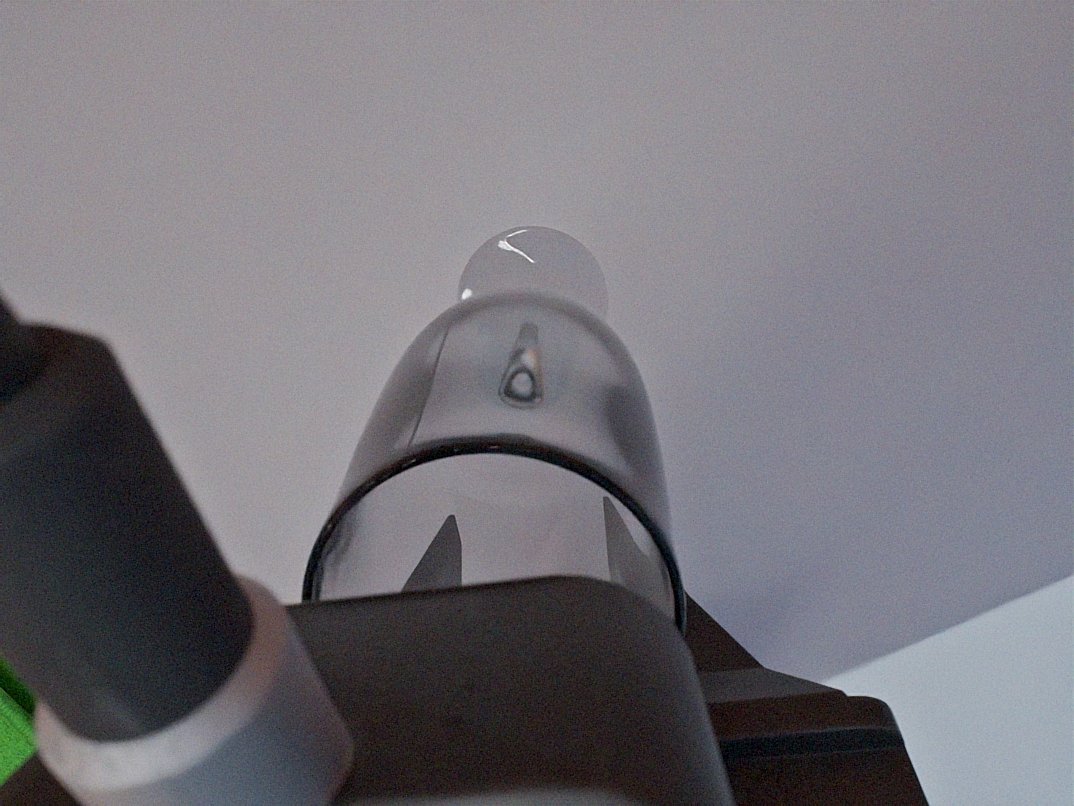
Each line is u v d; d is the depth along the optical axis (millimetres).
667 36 428
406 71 444
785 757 119
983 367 433
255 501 484
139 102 461
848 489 448
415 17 440
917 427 440
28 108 468
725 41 425
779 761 119
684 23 426
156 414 484
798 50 422
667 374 450
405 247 456
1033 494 438
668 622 62
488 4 435
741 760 120
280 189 459
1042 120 415
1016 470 438
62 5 459
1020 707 454
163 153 463
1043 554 442
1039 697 452
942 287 430
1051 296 425
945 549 447
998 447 437
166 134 462
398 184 452
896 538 449
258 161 458
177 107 459
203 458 484
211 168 462
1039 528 440
